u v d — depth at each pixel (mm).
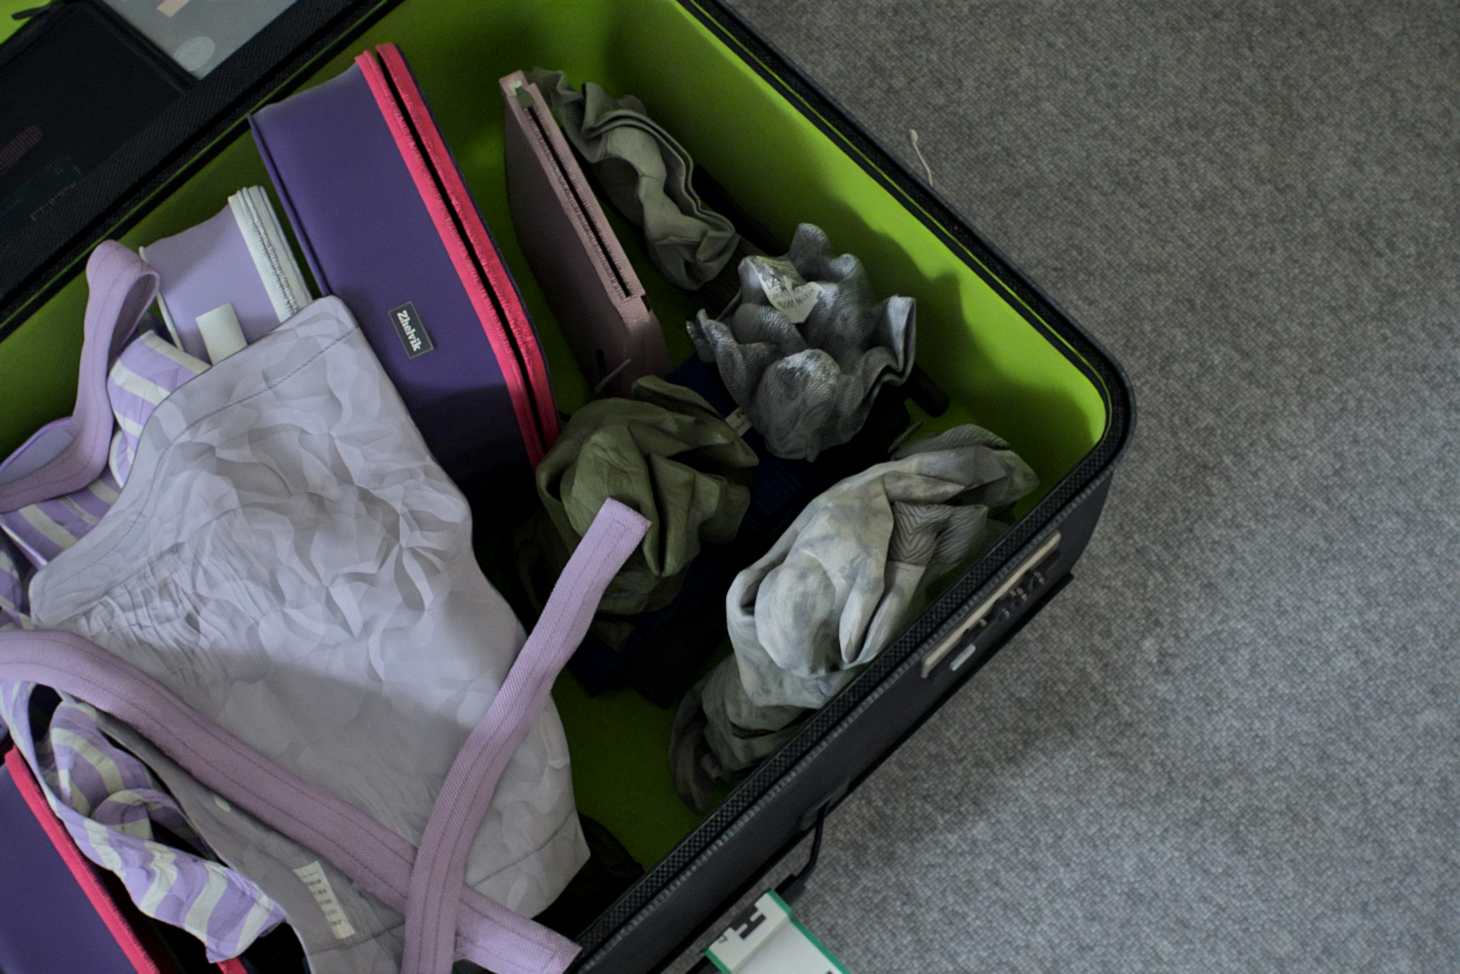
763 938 1249
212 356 1200
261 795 1120
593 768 1397
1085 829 1414
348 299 1185
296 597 1129
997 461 1234
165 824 1088
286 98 1293
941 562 1216
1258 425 1491
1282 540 1468
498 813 1153
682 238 1379
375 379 1169
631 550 1177
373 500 1156
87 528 1239
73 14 1407
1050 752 1429
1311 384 1500
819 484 1344
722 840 1149
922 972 1389
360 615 1131
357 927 1120
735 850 1195
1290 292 1520
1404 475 1480
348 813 1130
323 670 1144
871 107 1565
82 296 1282
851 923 1399
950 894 1403
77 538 1235
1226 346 1508
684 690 1411
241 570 1128
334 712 1152
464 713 1151
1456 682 1437
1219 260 1527
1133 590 1459
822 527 1192
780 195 1408
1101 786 1422
